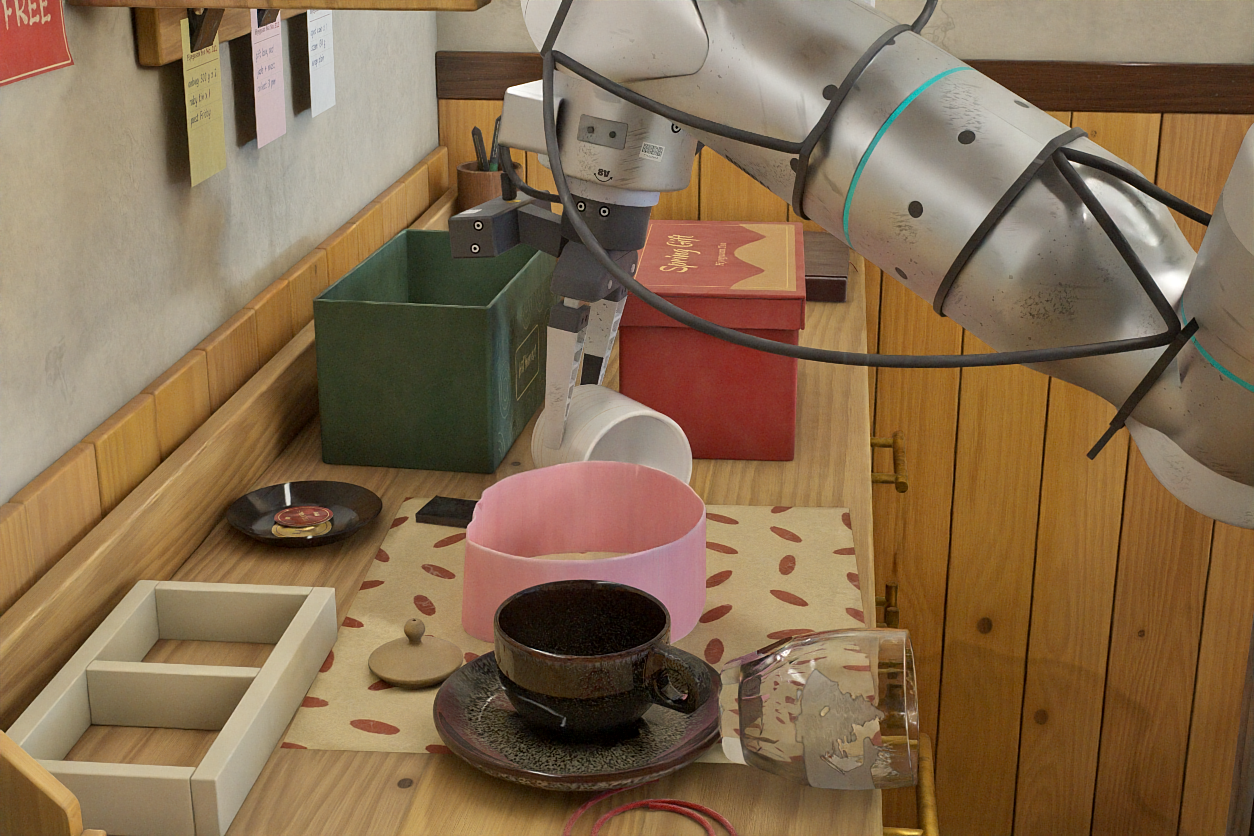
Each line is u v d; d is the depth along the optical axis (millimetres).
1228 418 750
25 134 934
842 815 823
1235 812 1326
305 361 1331
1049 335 791
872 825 815
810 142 830
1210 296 734
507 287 1255
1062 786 2065
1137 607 1981
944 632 2021
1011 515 1963
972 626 2012
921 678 2041
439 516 1152
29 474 954
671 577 979
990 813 2088
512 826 814
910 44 844
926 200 805
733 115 871
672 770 830
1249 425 745
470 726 878
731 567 1091
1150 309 778
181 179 1159
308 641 936
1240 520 784
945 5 1805
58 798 687
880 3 1812
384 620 1019
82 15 998
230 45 1243
